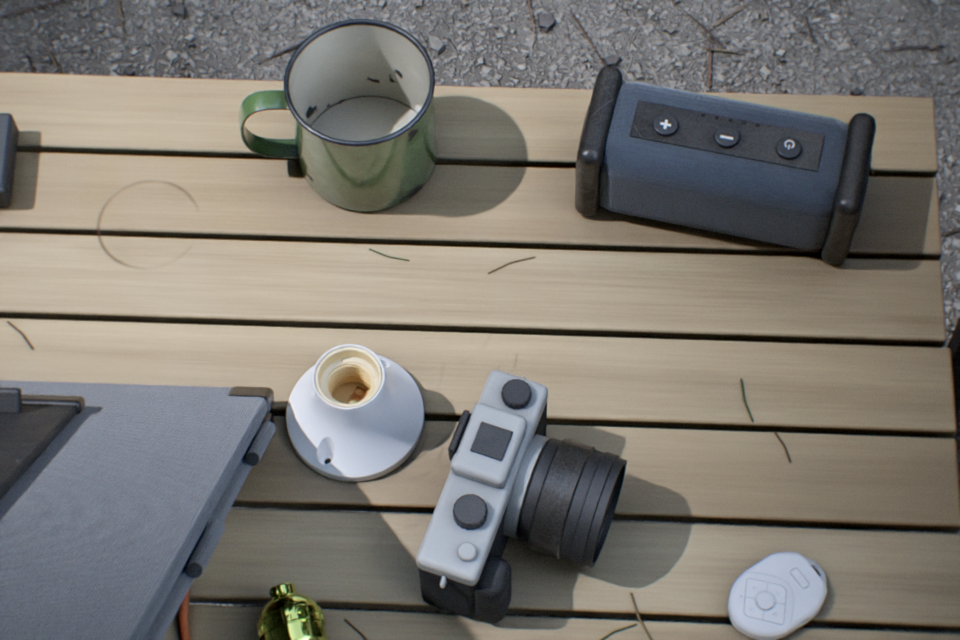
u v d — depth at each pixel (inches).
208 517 37.55
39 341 47.17
